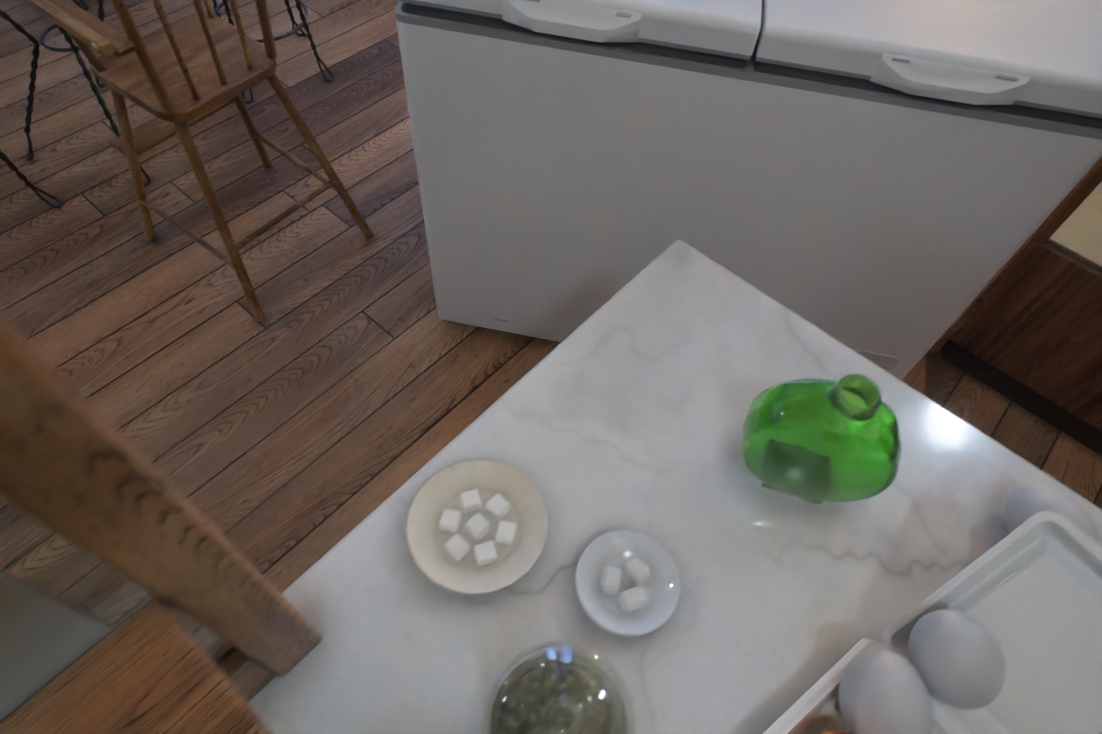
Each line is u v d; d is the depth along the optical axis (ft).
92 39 4.057
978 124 3.646
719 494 2.143
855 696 1.641
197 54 5.103
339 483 5.285
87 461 0.853
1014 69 3.403
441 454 2.159
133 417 5.483
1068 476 5.715
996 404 6.070
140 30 8.307
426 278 6.458
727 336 2.486
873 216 4.260
